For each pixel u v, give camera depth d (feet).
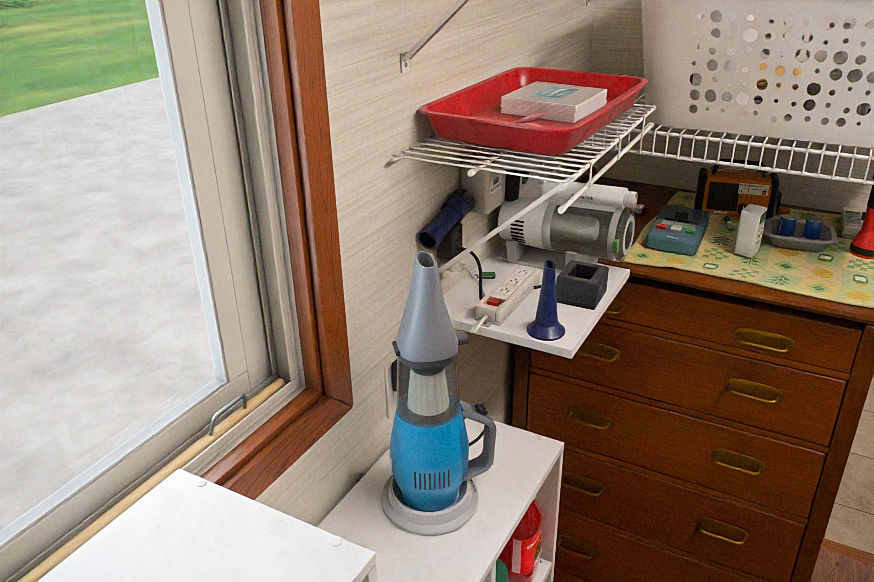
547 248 5.119
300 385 3.882
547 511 4.804
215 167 3.219
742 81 4.593
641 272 5.173
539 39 5.430
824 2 4.176
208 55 3.052
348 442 4.212
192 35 2.954
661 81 4.827
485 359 5.836
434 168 4.426
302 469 3.850
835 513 8.039
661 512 6.088
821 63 4.344
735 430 5.451
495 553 3.798
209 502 2.772
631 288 5.345
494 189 4.735
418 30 3.943
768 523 5.644
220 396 3.558
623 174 6.849
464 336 3.690
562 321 4.558
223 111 3.190
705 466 5.702
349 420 4.170
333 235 3.560
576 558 6.771
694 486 5.835
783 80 4.484
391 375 4.463
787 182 6.198
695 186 6.578
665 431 5.744
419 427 3.727
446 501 3.986
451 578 3.663
